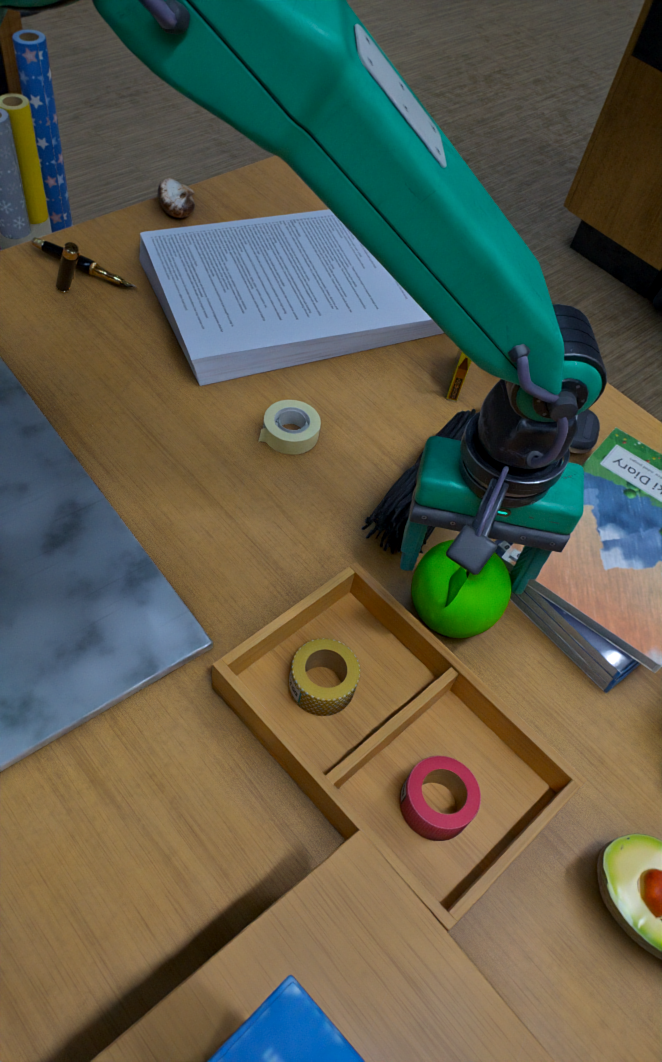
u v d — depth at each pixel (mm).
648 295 2252
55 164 1181
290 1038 231
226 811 581
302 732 613
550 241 2358
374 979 413
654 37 1770
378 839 542
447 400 851
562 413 458
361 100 320
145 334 860
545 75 2963
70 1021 498
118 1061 381
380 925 428
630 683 678
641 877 547
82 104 2515
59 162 1184
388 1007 406
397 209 359
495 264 384
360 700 634
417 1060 395
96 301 881
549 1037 521
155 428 785
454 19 3156
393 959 419
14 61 1153
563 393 457
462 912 521
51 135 1147
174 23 287
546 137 2703
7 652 623
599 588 672
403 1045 398
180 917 538
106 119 2481
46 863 549
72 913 533
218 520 729
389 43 2978
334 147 335
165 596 666
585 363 450
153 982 515
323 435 803
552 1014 529
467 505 560
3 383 783
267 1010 235
